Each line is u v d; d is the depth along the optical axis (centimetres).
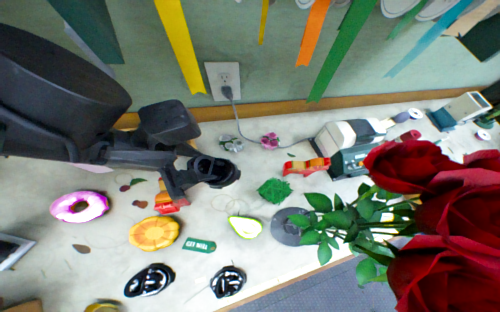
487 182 8.3
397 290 7.7
